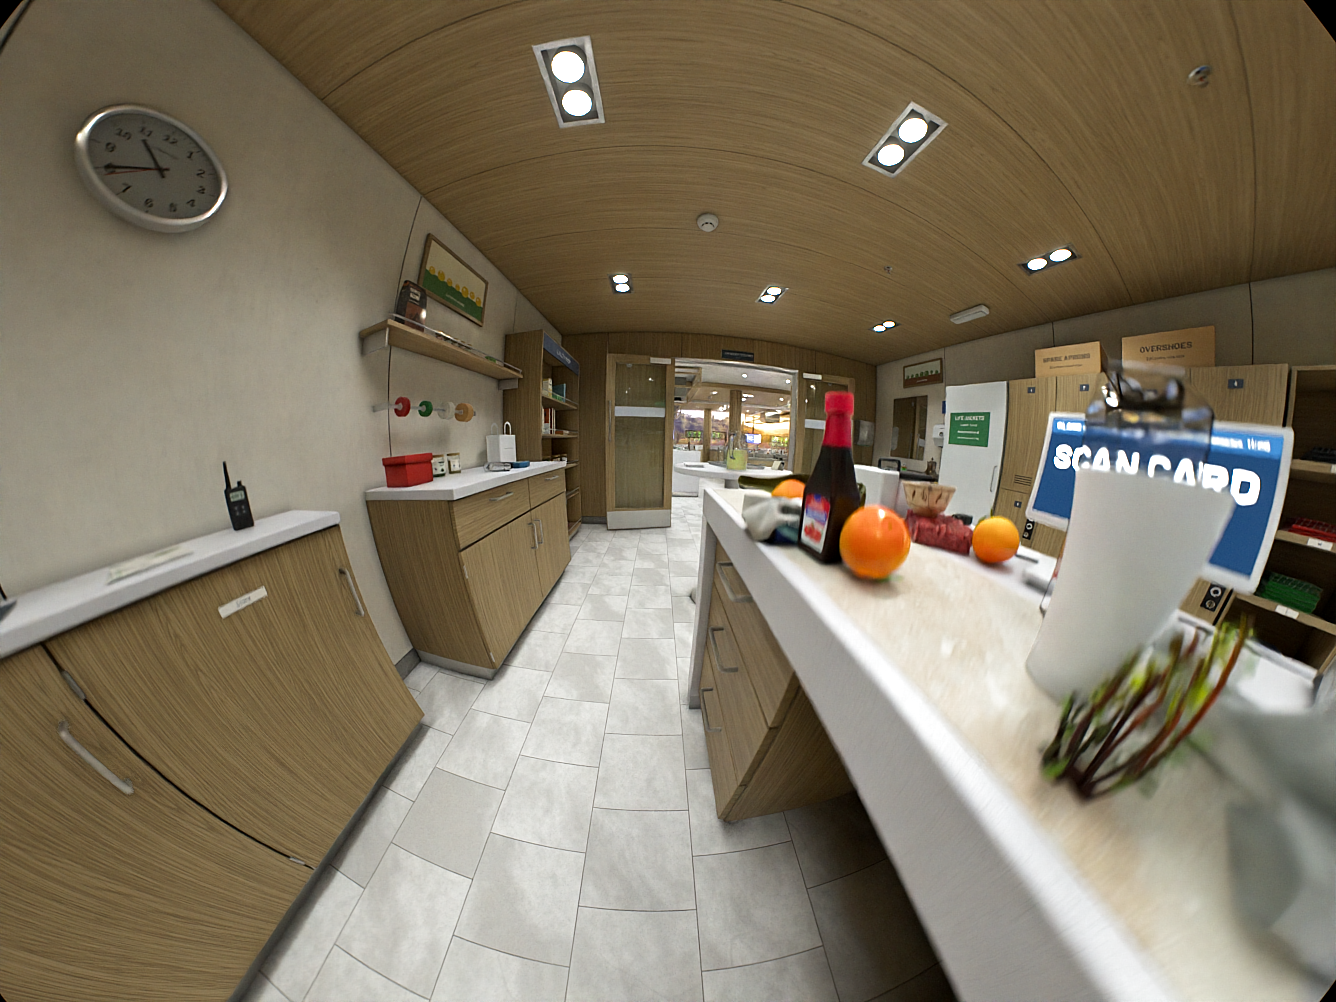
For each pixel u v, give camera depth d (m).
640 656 1.270
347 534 0.662
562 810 0.511
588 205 0.907
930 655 0.124
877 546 0.203
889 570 0.203
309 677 0.281
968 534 0.276
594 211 0.960
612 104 0.347
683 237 1.218
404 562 0.821
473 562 0.884
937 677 0.105
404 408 0.823
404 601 0.871
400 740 0.490
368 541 0.767
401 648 0.871
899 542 0.196
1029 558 0.216
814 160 0.512
